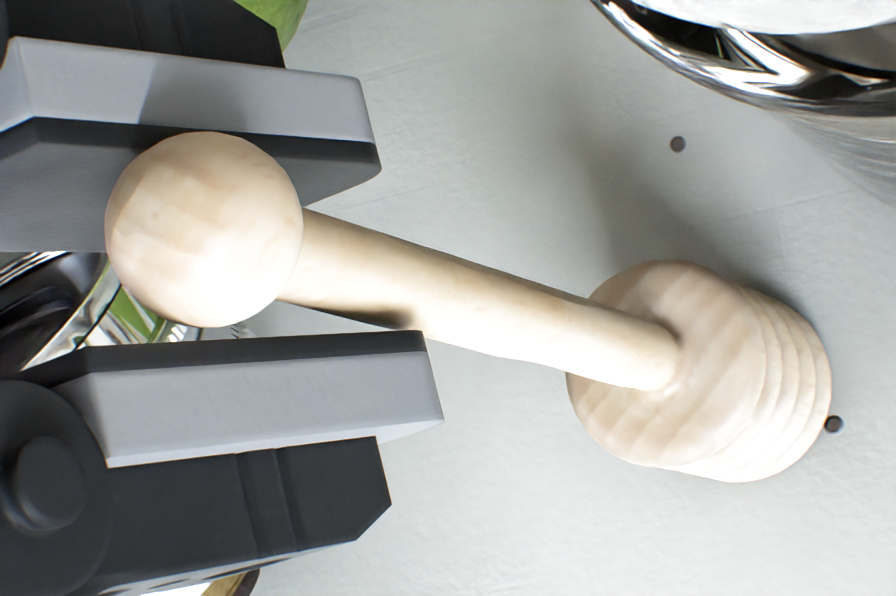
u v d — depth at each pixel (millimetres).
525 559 232
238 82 140
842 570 216
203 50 145
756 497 221
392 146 247
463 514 236
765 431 207
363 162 149
